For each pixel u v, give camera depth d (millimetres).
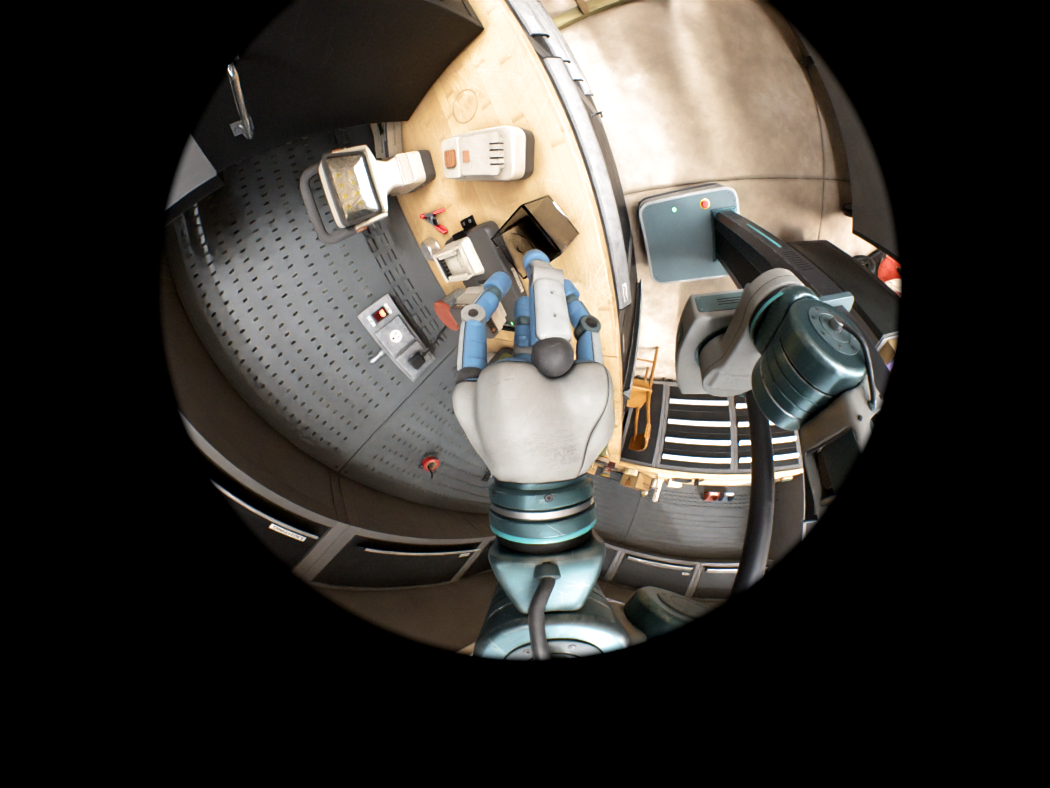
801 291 73
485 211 329
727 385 200
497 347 627
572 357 87
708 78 313
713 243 607
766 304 115
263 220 150
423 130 280
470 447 606
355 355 351
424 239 494
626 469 951
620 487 1055
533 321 101
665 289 1095
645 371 1587
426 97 229
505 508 50
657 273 851
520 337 194
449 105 226
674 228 693
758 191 467
